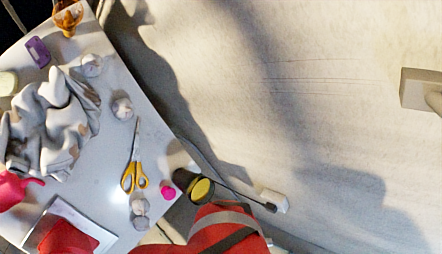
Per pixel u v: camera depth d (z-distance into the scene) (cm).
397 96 13.7
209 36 27.0
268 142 37.8
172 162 49.0
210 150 64.3
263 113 32.4
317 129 26.2
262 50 23.0
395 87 13.3
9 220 17.7
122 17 38.1
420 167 15.0
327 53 17.2
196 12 24.6
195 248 10.7
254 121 35.8
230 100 36.0
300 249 74.1
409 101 10.9
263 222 96.7
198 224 14.8
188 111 52.7
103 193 35.7
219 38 26.1
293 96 25.1
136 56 49.2
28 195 22.3
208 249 10.1
